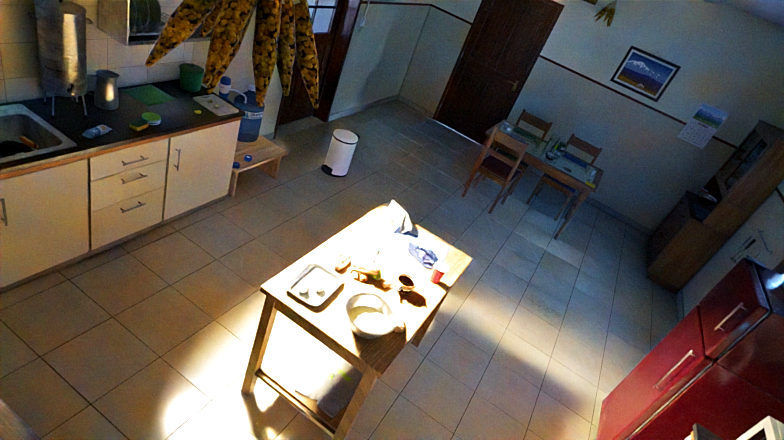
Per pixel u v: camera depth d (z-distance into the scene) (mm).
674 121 5839
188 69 3426
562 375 3663
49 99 2832
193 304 3052
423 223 4788
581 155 6502
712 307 2732
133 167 2945
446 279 2733
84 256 3040
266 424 2575
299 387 2533
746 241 4357
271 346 2991
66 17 2426
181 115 3193
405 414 2915
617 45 5840
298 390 2515
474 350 3564
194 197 3609
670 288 5362
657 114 5899
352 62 5734
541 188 6212
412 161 5883
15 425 733
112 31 2827
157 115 3021
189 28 676
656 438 2800
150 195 3200
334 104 5910
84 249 2961
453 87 7019
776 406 2416
